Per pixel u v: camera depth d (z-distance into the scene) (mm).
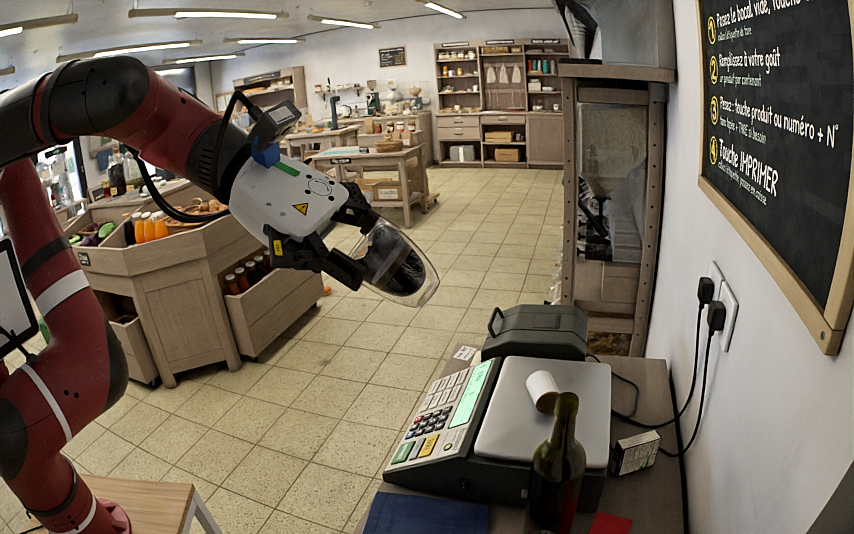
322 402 2252
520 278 3422
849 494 226
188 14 3251
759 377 467
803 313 335
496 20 6533
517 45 6576
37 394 448
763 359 462
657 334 1301
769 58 398
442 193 5898
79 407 508
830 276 295
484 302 3121
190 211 2559
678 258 1066
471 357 1161
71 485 538
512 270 3564
